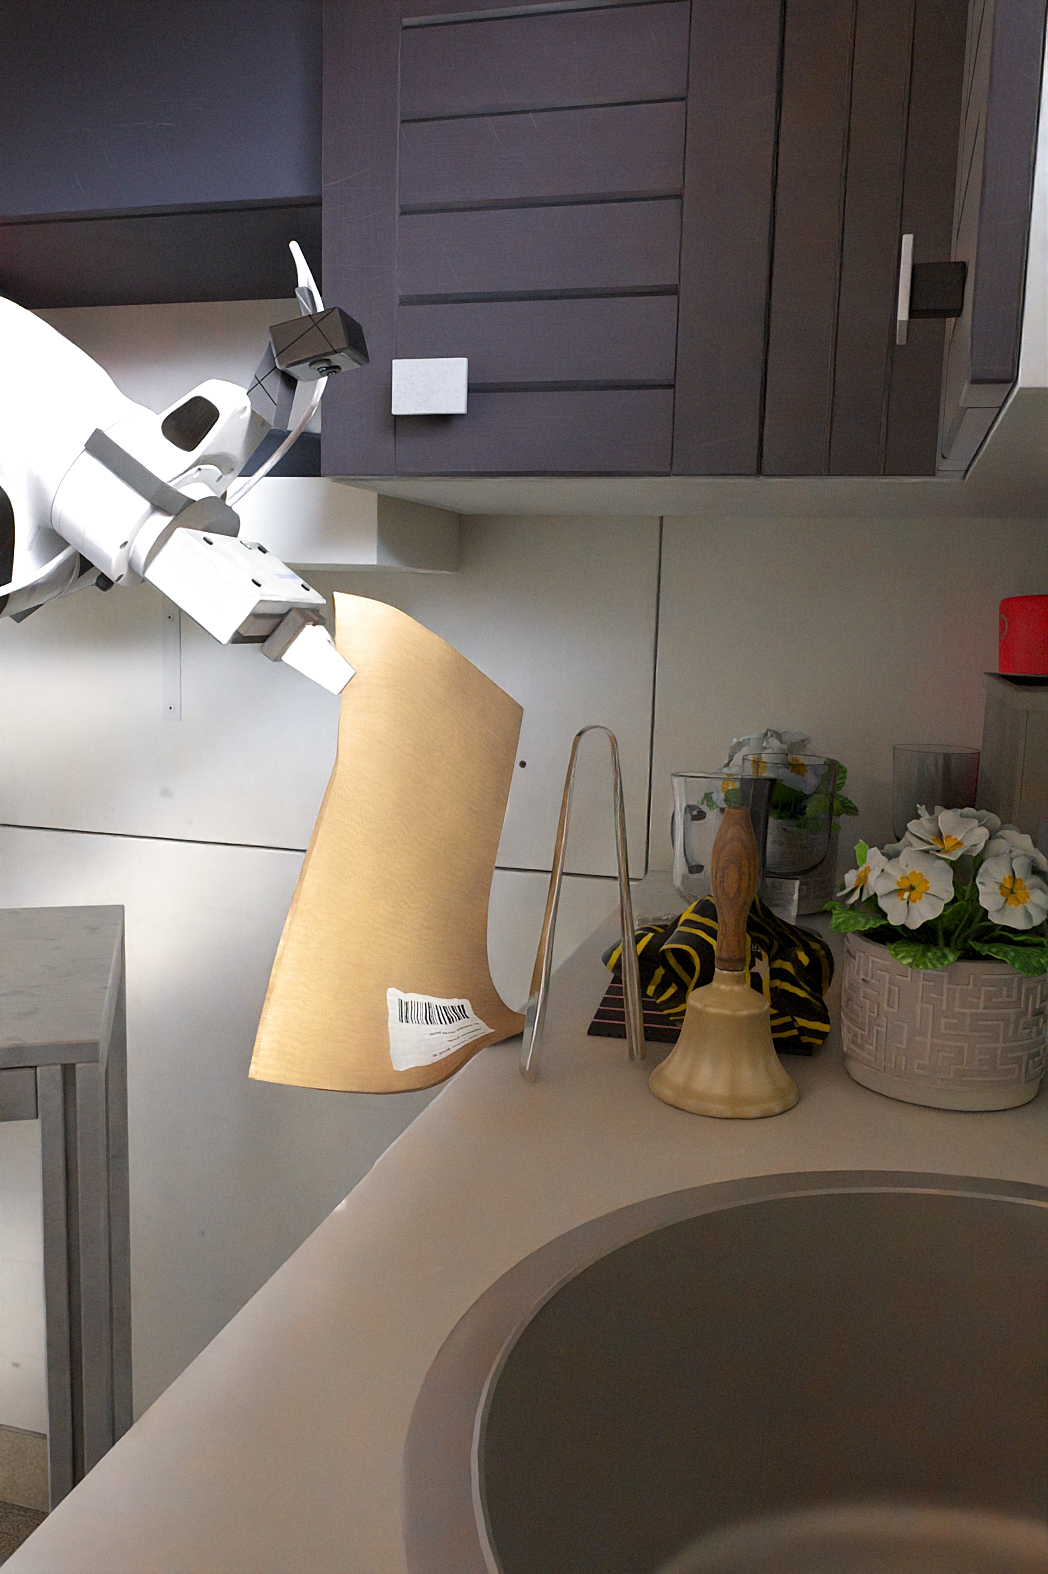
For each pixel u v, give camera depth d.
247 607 0.658
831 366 0.852
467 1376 0.432
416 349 0.932
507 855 1.334
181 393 1.368
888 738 1.212
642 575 1.257
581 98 0.877
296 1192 1.457
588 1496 0.511
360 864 0.711
